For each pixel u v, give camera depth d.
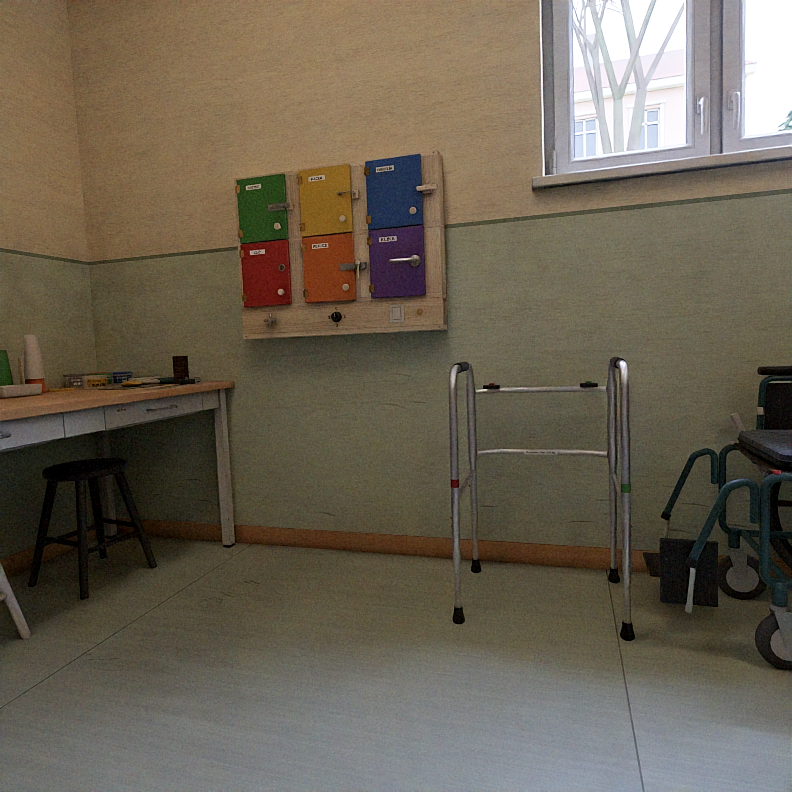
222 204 2.456
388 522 2.359
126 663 1.602
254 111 2.374
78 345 2.631
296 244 2.273
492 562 2.225
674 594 1.521
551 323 2.098
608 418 1.960
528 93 2.051
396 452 2.321
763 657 1.451
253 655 1.617
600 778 1.114
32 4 2.431
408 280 2.135
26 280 2.383
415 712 1.337
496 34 2.066
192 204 2.500
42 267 2.457
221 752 1.230
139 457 2.706
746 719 1.266
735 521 1.975
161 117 2.507
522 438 2.166
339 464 2.401
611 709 1.319
